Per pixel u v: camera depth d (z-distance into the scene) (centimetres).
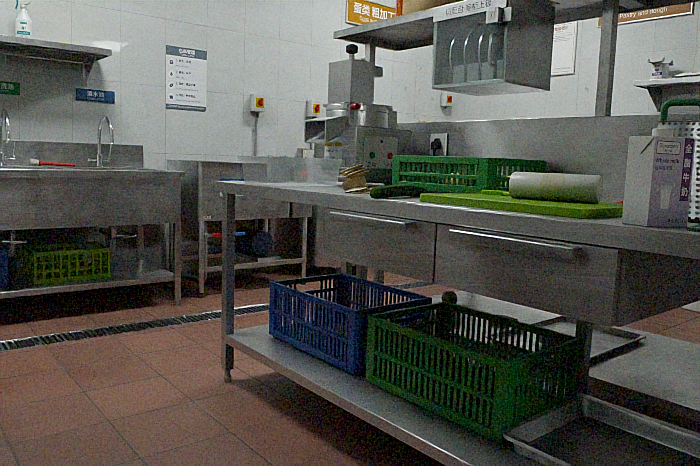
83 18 356.1
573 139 183.2
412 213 142.0
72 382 225.2
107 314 322.3
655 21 430.3
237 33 422.8
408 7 223.7
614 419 158.0
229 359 231.3
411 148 238.5
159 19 385.8
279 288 220.6
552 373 157.4
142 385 225.4
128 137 382.3
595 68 468.7
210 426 193.4
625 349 227.3
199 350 268.9
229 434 188.4
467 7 184.0
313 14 462.3
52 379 227.2
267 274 450.4
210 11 407.7
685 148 101.5
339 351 210.0
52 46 320.3
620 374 199.1
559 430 154.3
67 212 299.8
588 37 471.8
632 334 242.7
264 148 448.5
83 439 180.7
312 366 197.1
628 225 103.4
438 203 142.2
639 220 102.6
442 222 134.7
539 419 151.3
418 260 142.3
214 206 366.1
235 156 433.6
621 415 156.8
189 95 404.9
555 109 498.4
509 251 121.7
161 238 404.7
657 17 427.5
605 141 175.1
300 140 468.6
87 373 235.1
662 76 412.0
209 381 232.3
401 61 527.9
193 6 399.5
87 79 354.5
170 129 399.7
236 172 373.1
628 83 448.7
